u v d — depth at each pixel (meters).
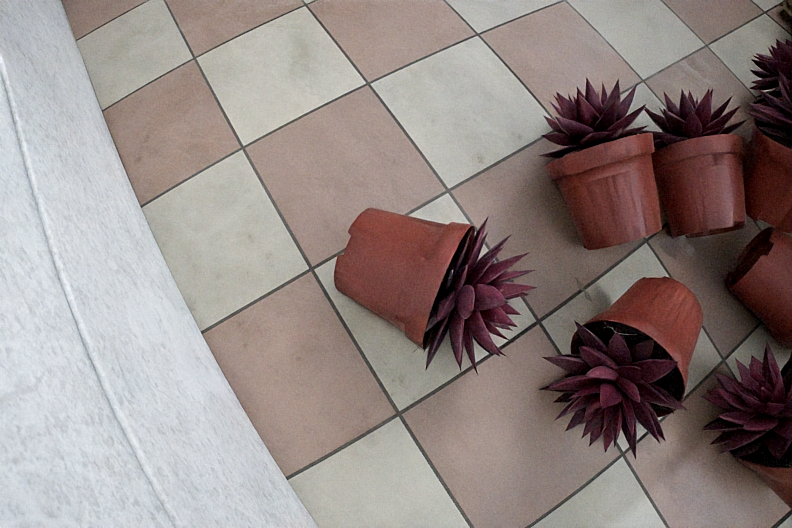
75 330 0.184
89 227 0.268
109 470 0.147
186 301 0.413
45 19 0.405
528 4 0.528
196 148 0.463
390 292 0.336
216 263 0.425
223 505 0.218
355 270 0.348
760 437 0.320
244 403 0.385
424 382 0.391
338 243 0.430
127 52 0.509
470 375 0.393
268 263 0.424
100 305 0.225
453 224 0.347
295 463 0.370
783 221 0.351
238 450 0.297
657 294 0.336
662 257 0.425
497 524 0.352
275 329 0.406
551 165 0.388
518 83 0.487
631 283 0.417
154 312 0.306
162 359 0.270
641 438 0.371
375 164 0.455
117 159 0.437
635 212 0.352
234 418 0.335
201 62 0.500
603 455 0.367
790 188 0.331
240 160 0.458
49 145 0.264
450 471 0.367
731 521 0.343
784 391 0.300
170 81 0.492
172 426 0.224
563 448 0.371
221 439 0.281
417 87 0.484
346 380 0.392
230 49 0.505
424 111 0.475
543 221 0.437
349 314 0.410
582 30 0.516
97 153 0.372
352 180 0.450
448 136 0.465
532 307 0.411
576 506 0.354
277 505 0.294
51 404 0.137
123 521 0.135
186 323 0.368
